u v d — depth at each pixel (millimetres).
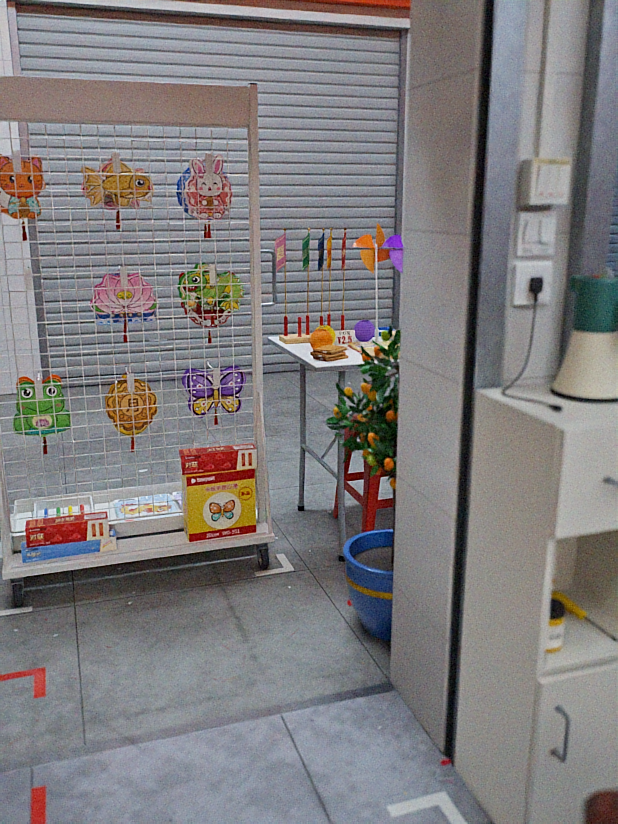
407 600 1936
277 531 3053
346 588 2603
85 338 5388
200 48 5149
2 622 2397
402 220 5876
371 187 5775
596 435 1301
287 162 5527
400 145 5726
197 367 5694
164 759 1807
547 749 1452
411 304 1771
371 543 2445
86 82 2292
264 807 1664
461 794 1699
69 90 2284
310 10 5225
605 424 1308
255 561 2799
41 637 2314
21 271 5065
